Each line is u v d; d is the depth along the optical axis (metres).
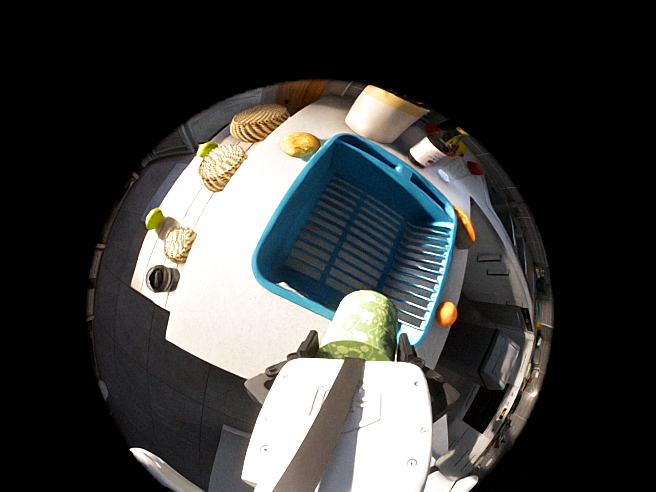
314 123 0.304
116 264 0.849
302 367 0.127
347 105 0.303
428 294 0.411
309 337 0.186
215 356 0.335
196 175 0.378
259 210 0.320
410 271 0.394
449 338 1.324
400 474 0.052
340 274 0.364
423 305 0.411
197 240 0.302
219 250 0.315
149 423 1.053
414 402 0.089
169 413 1.112
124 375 0.962
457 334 1.265
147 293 0.395
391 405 0.090
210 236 0.307
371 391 0.101
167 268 0.340
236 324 0.337
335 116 0.308
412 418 0.079
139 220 0.871
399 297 0.395
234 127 0.301
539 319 0.765
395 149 0.354
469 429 1.279
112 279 0.850
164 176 0.854
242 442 1.136
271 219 0.244
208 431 1.203
